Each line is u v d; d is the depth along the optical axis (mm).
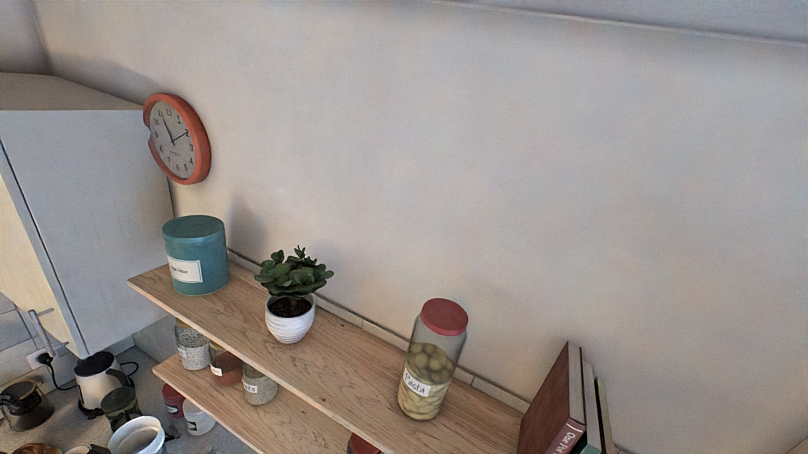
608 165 456
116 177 841
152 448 1036
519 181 518
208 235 744
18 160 674
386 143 598
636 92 414
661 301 489
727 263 436
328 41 577
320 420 911
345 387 646
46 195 732
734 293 445
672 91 399
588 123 449
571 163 476
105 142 795
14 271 896
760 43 353
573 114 453
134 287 795
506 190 532
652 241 466
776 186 388
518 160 507
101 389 1265
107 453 891
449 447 577
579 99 444
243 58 674
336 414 594
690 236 444
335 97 611
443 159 561
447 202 586
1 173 659
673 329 495
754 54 358
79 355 912
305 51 604
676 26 371
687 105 397
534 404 596
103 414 1297
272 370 650
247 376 864
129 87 883
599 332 548
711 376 495
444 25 485
